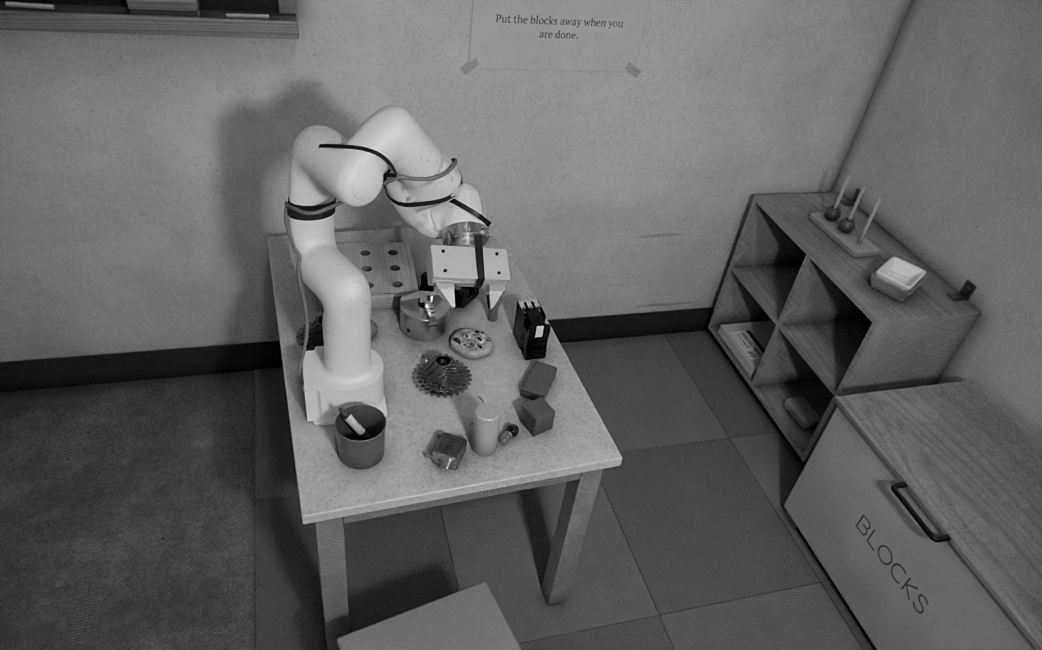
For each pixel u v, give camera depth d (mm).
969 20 1756
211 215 1779
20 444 1814
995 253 1740
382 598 1611
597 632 1610
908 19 1927
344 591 1357
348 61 1634
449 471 1261
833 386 1876
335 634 1440
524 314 1483
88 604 1527
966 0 1759
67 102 1537
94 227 1721
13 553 1593
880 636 1609
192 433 1905
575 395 1444
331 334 1228
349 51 1621
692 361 2369
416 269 1707
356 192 1069
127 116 1585
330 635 1437
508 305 1643
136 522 1687
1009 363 1728
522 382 1455
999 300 1740
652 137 1967
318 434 1290
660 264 2264
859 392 1865
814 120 2072
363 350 1265
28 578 1554
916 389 1720
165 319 1928
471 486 1245
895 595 1556
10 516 1660
